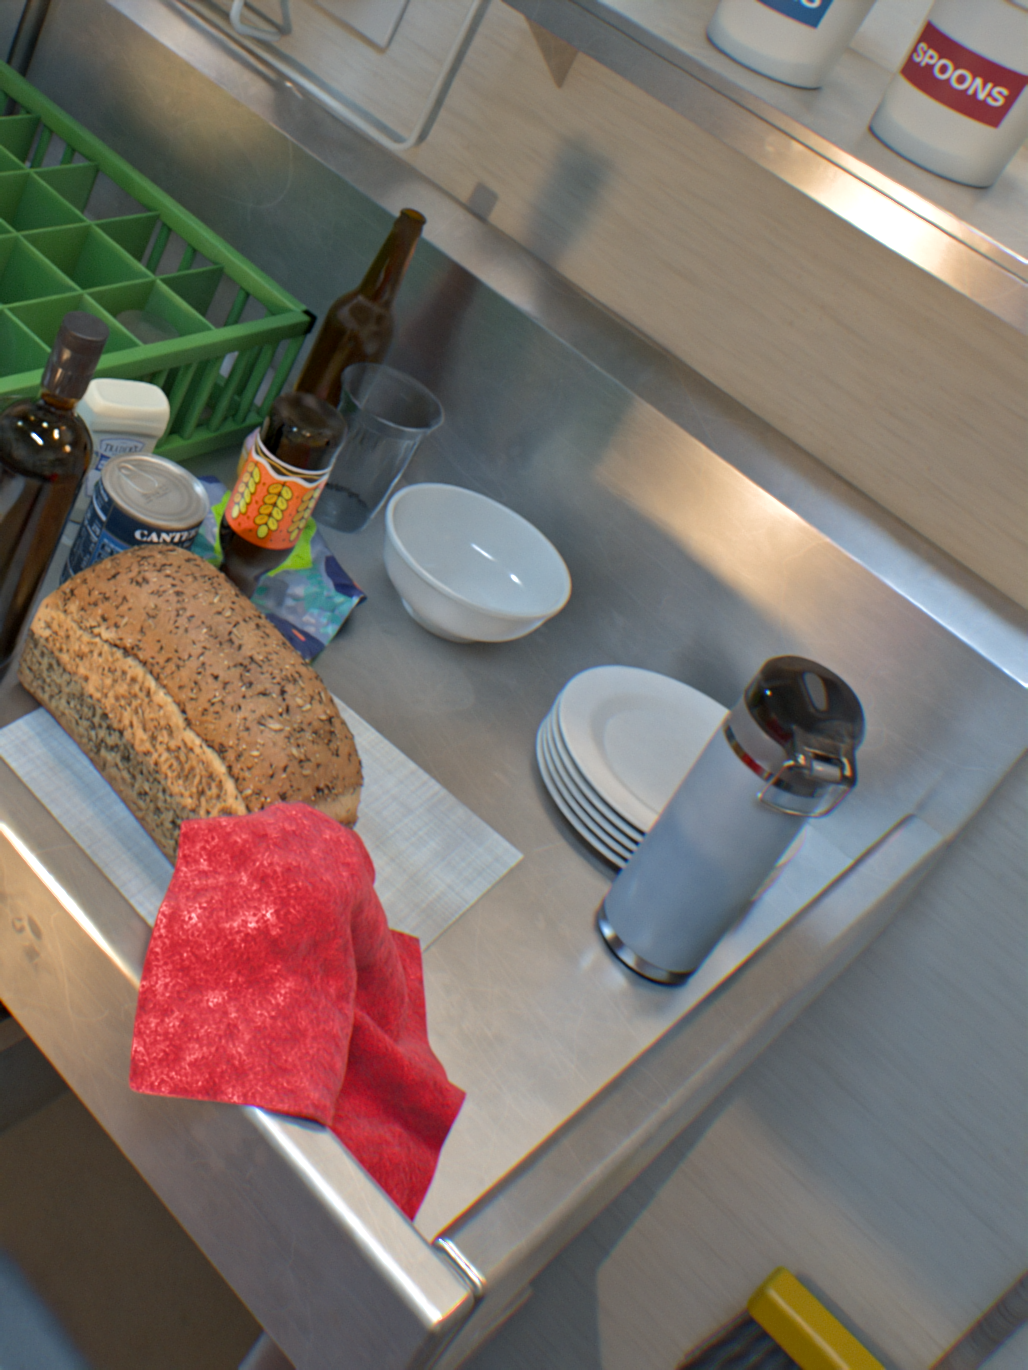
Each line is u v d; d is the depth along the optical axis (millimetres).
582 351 1592
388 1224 955
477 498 1619
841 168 1196
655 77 1278
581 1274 1792
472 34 1678
